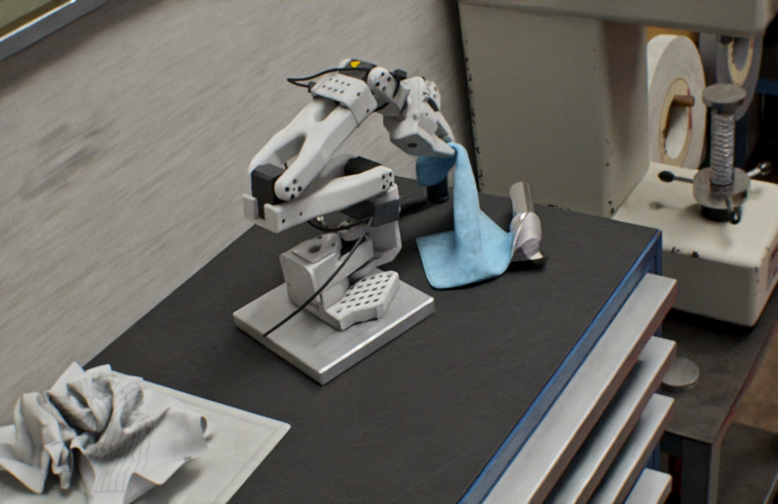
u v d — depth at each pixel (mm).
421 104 1041
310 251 1040
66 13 959
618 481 1106
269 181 947
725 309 1493
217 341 1084
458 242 1098
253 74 1218
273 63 1244
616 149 1521
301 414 973
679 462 1813
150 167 1113
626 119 1531
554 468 917
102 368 1010
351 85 976
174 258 1173
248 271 1183
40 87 971
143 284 1141
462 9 1502
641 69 1543
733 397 1401
